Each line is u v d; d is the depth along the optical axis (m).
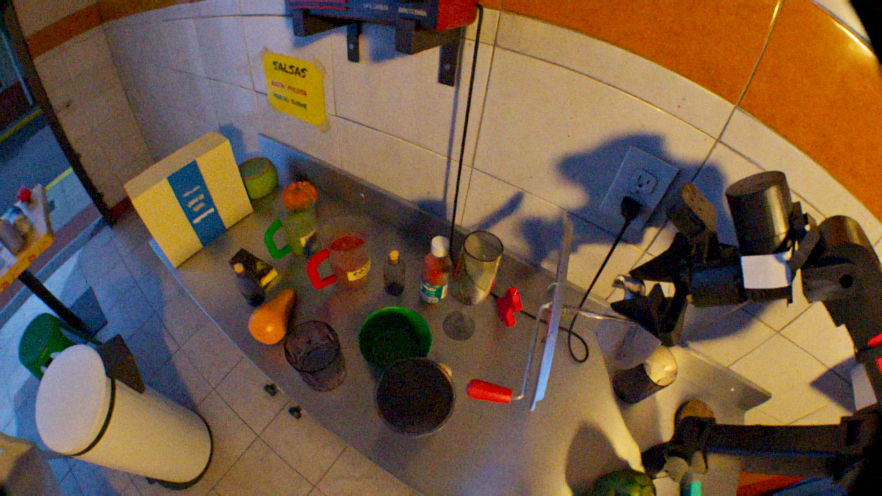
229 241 0.664
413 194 0.652
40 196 0.969
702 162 0.311
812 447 0.161
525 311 0.605
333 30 0.488
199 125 1.058
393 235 0.709
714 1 0.196
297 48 0.557
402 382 0.378
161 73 1.001
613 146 0.376
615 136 0.366
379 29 0.446
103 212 1.725
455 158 0.539
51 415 0.469
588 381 0.514
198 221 0.606
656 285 0.273
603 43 0.302
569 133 0.402
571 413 0.475
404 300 0.605
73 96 1.223
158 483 0.908
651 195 0.374
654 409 0.472
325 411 0.459
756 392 0.406
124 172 1.829
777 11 0.156
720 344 0.431
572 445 0.439
